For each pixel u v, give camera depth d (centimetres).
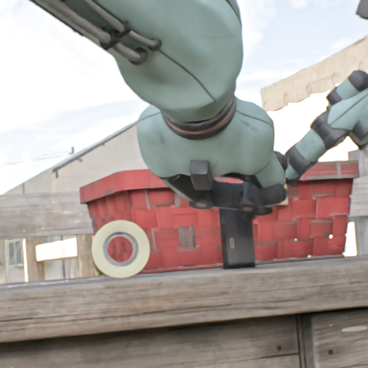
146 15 61.5
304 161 93.4
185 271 111.4
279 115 730.3
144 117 81.7
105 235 96.5
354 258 110.4
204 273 84.5
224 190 89.2
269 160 82.8
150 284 75.5
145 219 116.7
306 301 79.7
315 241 124.3
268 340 84.6
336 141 91.0
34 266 968.5
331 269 80.7
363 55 615.1
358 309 85.4
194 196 88.2
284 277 79.3
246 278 78.2
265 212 93.8
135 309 74.9
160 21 62.5
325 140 91.4
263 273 78.7
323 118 91.3
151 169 83.8
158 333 81.4
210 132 77.0
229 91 73.5
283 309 79.0
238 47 67.1
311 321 83.9
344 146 641.9
